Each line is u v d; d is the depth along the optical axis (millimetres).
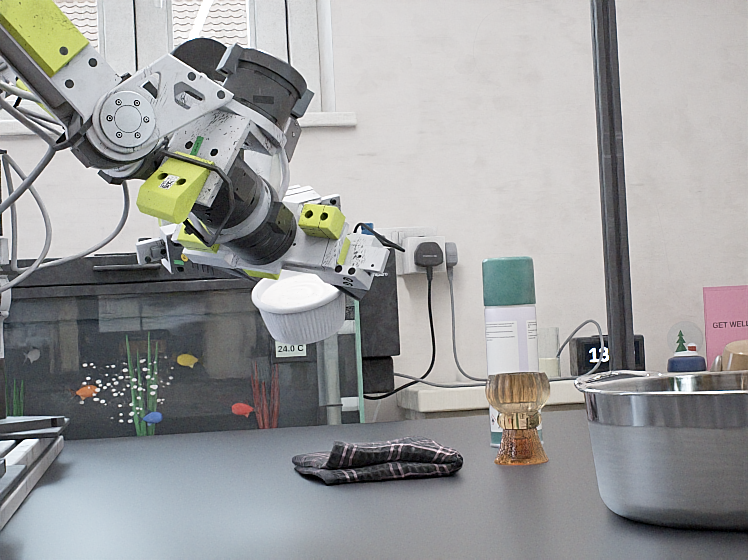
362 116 2683
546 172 2738
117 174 1509
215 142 1124
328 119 2647
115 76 1089
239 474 1461
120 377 2233
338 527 1055
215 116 1134
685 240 2780
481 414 2506
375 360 2403
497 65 2730
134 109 1084
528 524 1024
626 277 2124
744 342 1482
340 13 2683
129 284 2238
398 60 2698
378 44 2693
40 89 1112
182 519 1141
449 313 2697
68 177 2589
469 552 917
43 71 1067
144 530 1089
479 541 959
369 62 2689
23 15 1058
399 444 1347
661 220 2773
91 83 1082
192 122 1141
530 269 1616
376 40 2692
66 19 1071
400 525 1050
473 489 1242
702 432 935
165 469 1549
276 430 2029
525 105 2736
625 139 2767
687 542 912
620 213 2126
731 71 2808
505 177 2725
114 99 1078
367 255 1206
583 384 1087
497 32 2732
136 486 1395
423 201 2697
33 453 1436
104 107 1075
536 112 2739
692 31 2798
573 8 2759
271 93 1143
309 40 2834
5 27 1056
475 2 2727
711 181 2793
